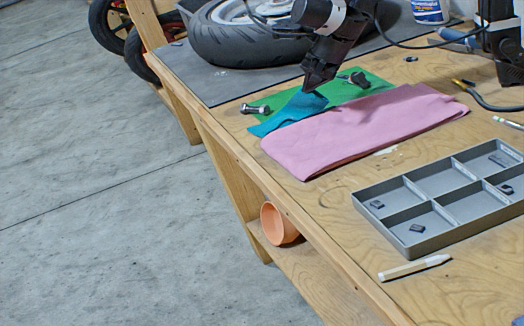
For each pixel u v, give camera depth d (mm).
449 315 813
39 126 3895
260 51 1533
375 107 1283
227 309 2179
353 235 994
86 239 2726
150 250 2558
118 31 4340
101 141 3492
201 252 2475
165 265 2456
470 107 1229
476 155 1076
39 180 3287
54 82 4516
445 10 1565
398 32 1598
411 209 978
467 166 1068
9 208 3116
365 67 1479
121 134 3503
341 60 1183
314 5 1085
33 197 3150
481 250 899
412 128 1183
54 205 3033
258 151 1269
